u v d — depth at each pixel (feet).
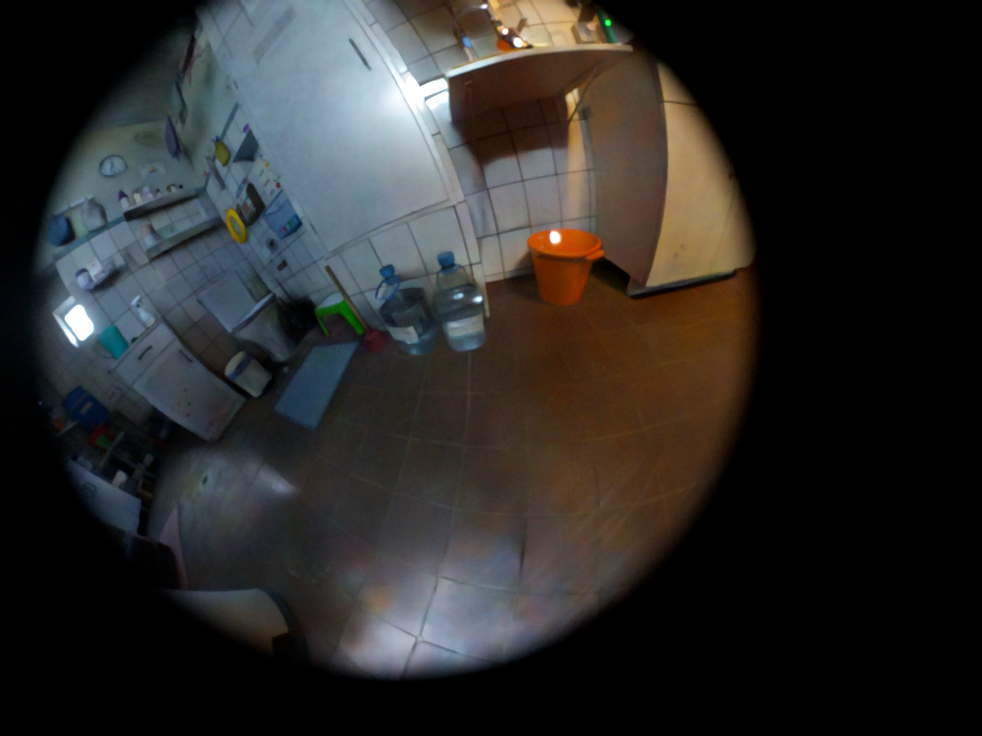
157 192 1.537
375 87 0.804
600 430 0.631
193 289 2.772
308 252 3.410
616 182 0.801
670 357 0.470
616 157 0.635
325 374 2.604
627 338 0.884
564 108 0.744
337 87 0.820
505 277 2.551
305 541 0.706
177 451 2.202
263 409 2.500
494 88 0.706
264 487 1.227
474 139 1.339
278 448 1.692
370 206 1.625
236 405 2.800
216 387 2.423
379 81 0.760
